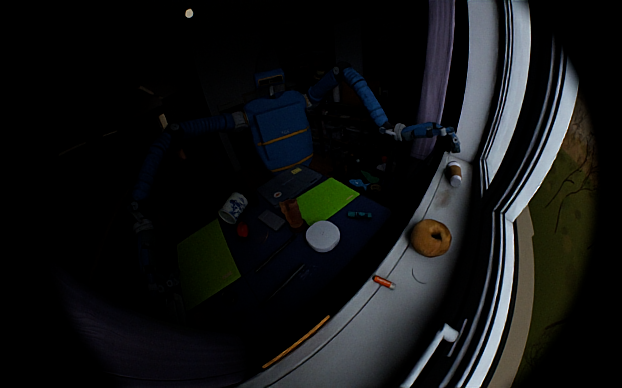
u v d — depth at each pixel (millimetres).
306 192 813
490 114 373
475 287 154
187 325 313
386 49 1289
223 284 462
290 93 970
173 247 603
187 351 116
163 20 459
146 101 2529
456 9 387
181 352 105
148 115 4048
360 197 738
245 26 1406
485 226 234
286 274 492
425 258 301
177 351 100
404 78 1381
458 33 530
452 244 306
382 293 266
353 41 1436
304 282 465
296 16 1460
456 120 1140
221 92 1926
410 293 251
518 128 150
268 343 745
